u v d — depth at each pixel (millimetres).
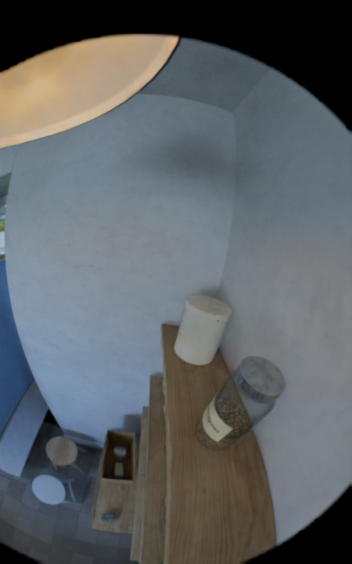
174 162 386
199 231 484
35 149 337
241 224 395
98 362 737
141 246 518
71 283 583
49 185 423
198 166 384
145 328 644
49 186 424
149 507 201
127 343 679
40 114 69
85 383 816
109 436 802
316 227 132
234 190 405
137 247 520
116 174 415
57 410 1017
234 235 444
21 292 609
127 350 695
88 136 337
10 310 871
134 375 759
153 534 107
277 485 77
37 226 490
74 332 674
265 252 293
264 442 176
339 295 102
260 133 169
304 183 123
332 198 75
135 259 537
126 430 1054
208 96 176
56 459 822
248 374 165
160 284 569
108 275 564
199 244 502
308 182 112
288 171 151
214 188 413
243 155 294
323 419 79
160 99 240
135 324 639
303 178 120
